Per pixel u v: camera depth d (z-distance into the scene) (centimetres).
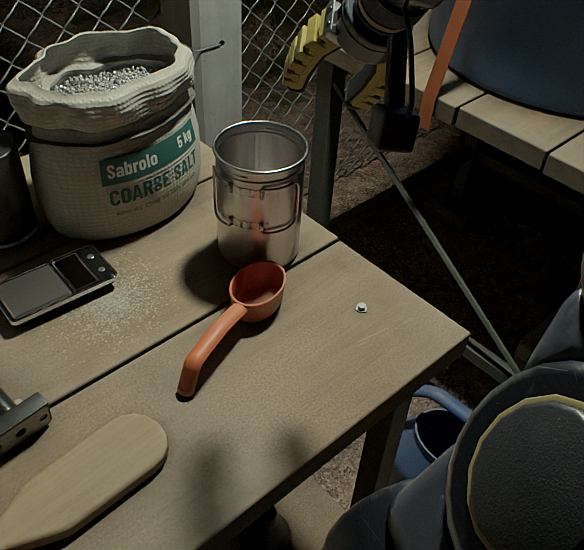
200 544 54.9
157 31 81.7
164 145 76.9
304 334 71.7
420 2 40.8
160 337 70.6
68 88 78.5
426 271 183.4
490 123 105.0
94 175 74.1
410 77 39.6
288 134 75.2
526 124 105.0
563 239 194.8
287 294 75.9
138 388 65.8
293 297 75.6
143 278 76.9
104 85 79.7
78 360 68.0
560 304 176.2
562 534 12.5
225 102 140.7
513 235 196.0
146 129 74.6
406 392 68.8
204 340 65.5
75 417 63.1
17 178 73.8
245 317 71.2
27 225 77.8
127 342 69.9
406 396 69.5
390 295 76.4
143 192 78.0
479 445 15.0
